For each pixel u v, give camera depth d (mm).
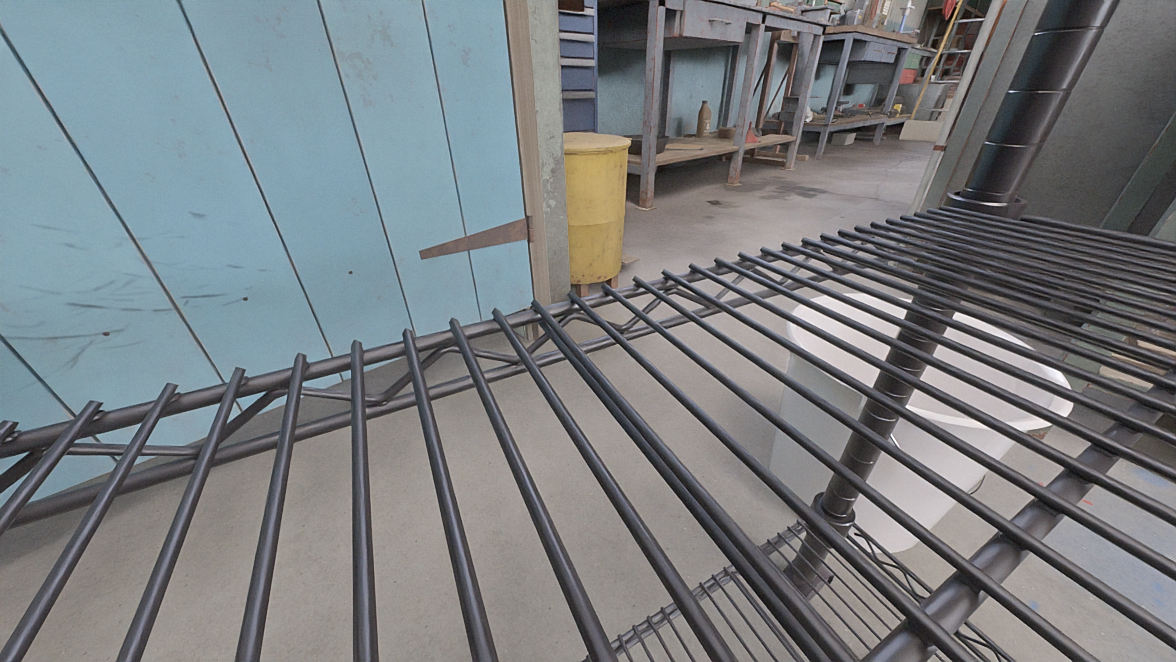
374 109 563
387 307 681
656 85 1735
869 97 5172
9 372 431
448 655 437
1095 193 961
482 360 909
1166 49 828
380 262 646
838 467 76
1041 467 649
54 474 483
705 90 2950
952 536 550
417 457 671
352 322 651
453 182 677
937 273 156
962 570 60
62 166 404
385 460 666
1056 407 388
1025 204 225
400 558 527
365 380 848
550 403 92
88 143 409
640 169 1943
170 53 423
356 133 565
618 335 115
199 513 584
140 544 545
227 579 506
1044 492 71
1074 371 101
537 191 797
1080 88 923
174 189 462
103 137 414
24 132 382
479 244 752
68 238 424
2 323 415
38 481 74
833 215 1911
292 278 573
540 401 789
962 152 1099
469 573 59
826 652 52
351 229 600
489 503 597
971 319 532
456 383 132
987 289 144
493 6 617
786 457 566
